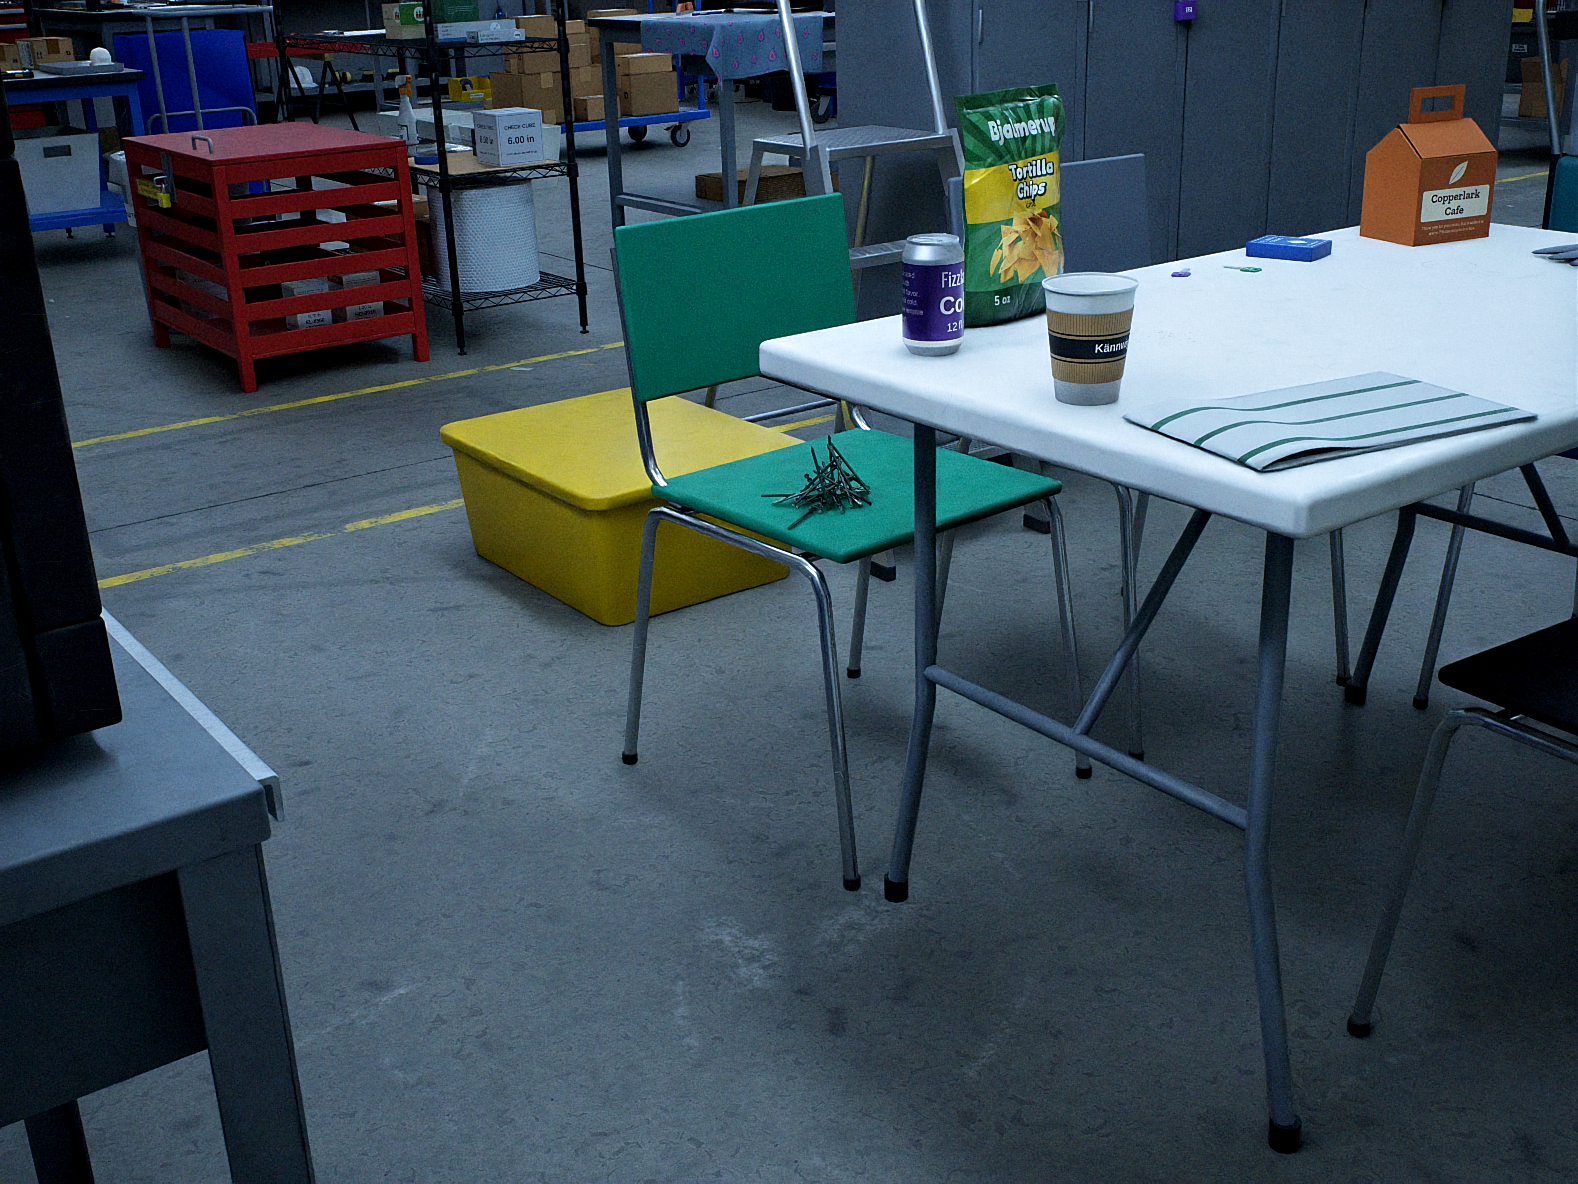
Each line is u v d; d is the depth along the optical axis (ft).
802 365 6.173
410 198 16.278
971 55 11.357
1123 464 4.998
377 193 16.088
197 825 2.235
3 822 2.204
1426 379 5.551
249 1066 2.393
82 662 2.303
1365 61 13.626
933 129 11.813
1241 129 12.994
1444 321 6.309
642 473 10.190
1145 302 6.780
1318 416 5.120
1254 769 5.438
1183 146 12.676
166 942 2.418
